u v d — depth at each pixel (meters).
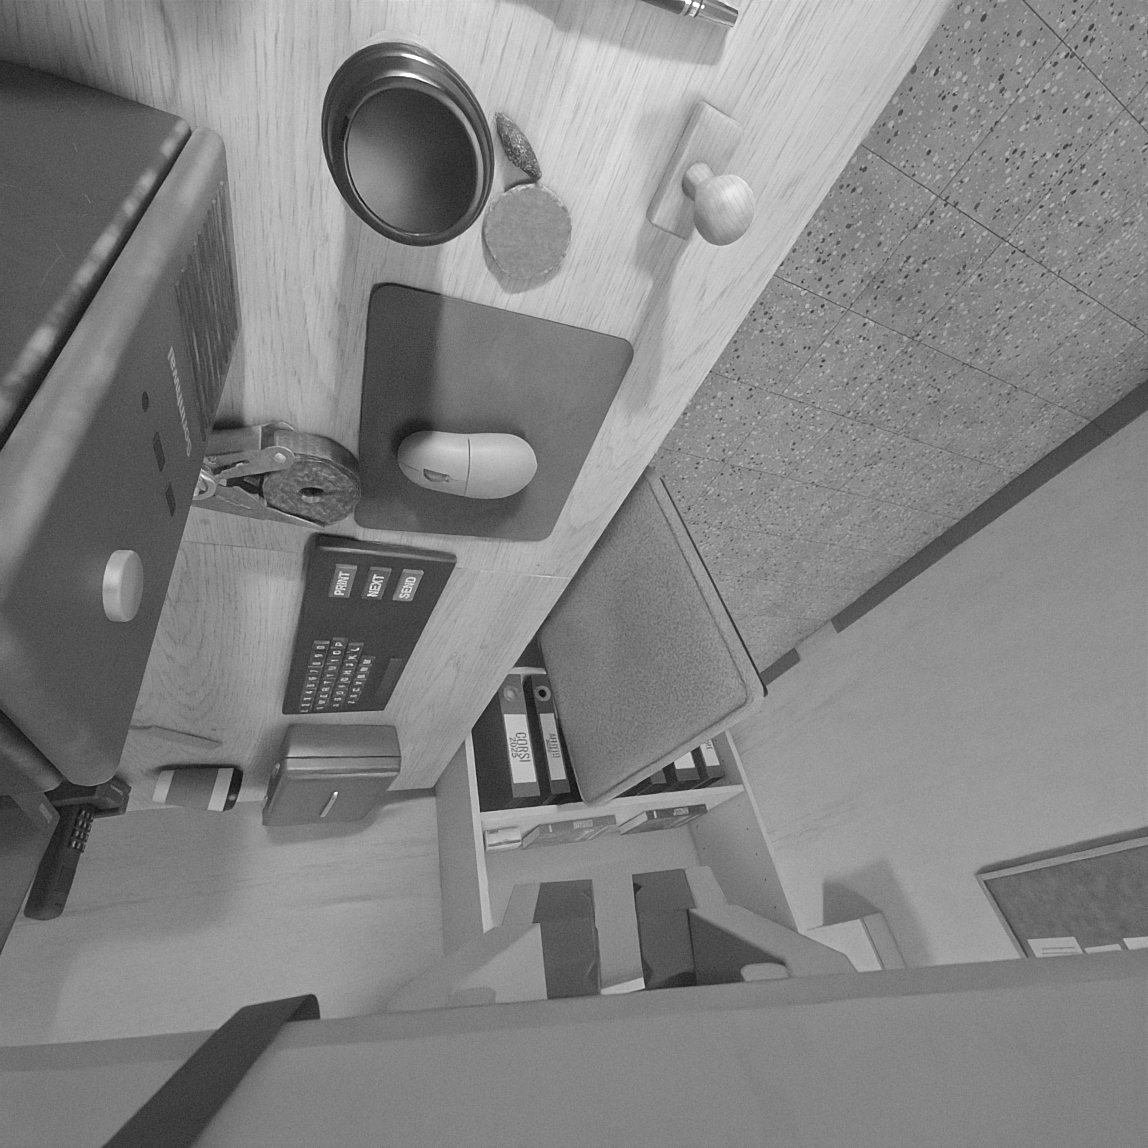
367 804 0.906
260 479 0.433
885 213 1.124
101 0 0.230
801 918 2.689
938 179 1.091
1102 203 1.208
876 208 1.112
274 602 0.570
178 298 0.208
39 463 0.127
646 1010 0.052
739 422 1.514
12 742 0.145
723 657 0.713
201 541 0.482
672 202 0.324
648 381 0.445
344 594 0.548
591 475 0.517
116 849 1.161
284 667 0.673
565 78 0.281
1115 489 1.775
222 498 0.395
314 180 0.294
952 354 1.471
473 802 1.197
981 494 2.066
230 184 0.288
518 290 0.364
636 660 0.845
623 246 0.355
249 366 0.367
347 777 0.792
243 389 0.379
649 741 0.808
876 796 2.404
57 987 1.014
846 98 0.314
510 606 0.667
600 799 0.906
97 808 0.809
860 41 0.294
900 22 0.292
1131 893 1.650
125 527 0.171
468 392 0.414
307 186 0.295
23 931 1.039
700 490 1.712
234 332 0.308
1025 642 1.958
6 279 0.157
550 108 0.290
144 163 0.221
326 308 0.348
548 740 1.376
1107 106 1.047
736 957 0.076
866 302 1.286
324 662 0.649
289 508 0.430
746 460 1.644
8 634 0.114
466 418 0.433
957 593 2.180
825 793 2.636
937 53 0.924
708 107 0.291
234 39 0.248
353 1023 0.055
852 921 2.292
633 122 0.302
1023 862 1.905
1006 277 1.310
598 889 1.486
